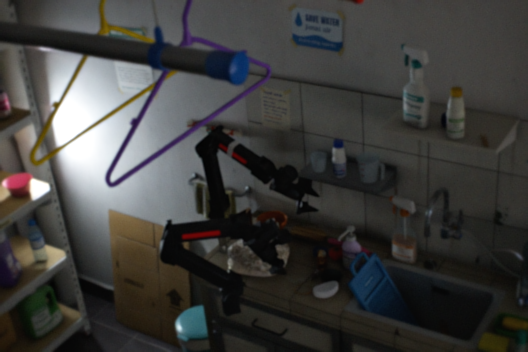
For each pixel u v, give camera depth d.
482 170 2.664
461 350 2.486
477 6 2.420
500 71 2.477
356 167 2.906
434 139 2.431
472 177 2.698
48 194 3.580
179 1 3.050
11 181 3.582
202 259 2.657
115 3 3.237
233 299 2.690
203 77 3.162
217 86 3.144
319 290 2.771
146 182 3.643
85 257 4.195
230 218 2.591
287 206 3.224
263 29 2.898
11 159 3.882
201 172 3.416
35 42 0.884
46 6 3.472
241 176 3.298
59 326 3.890
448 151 2.703
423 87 2.440
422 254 2.951
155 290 3.850
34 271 3.670
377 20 2.631
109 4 3.258
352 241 2.851
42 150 3.494
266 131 3.103
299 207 2.978
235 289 2.672
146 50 0.801
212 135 2.965
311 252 3.023
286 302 2.803
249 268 2.901
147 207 3.721
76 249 4.207
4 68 3.594
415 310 2.935
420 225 2.908
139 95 1.310
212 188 3.108
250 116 3.112
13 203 3.490
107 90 3.503
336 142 2.794
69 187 3.987
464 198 2.753
